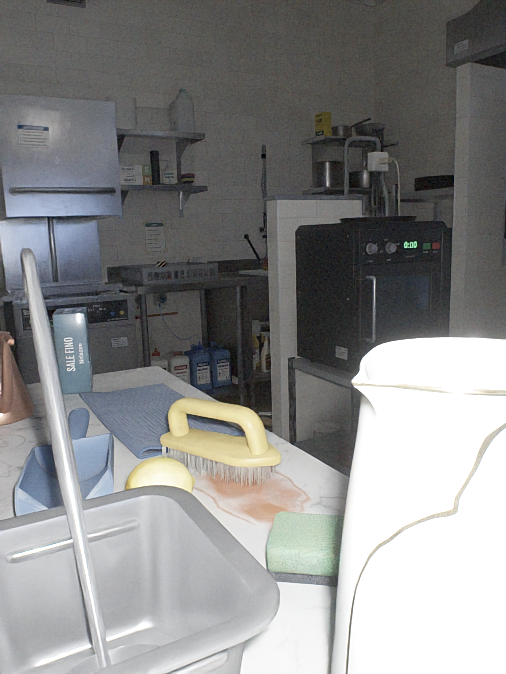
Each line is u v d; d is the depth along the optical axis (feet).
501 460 0.650
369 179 14.012
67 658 1.180
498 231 9.838
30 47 10.631
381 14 14.180
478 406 0.650
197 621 1.123
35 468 1.957
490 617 0.667
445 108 12.769
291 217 7.685
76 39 11.012
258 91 13.143
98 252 11.575
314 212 7.856
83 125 9.197
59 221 11.099
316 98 13.951
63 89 11.046
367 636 0.767
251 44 12.871
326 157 14.369
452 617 0.680
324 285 7.071
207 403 2.094
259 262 13.575
